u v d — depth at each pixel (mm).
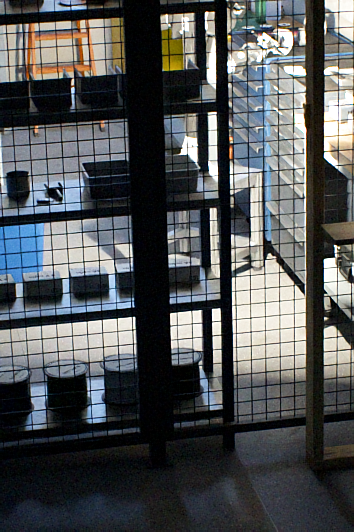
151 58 4732
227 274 5084
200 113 5227
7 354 6158
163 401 5115
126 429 5461
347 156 5427
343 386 5760
